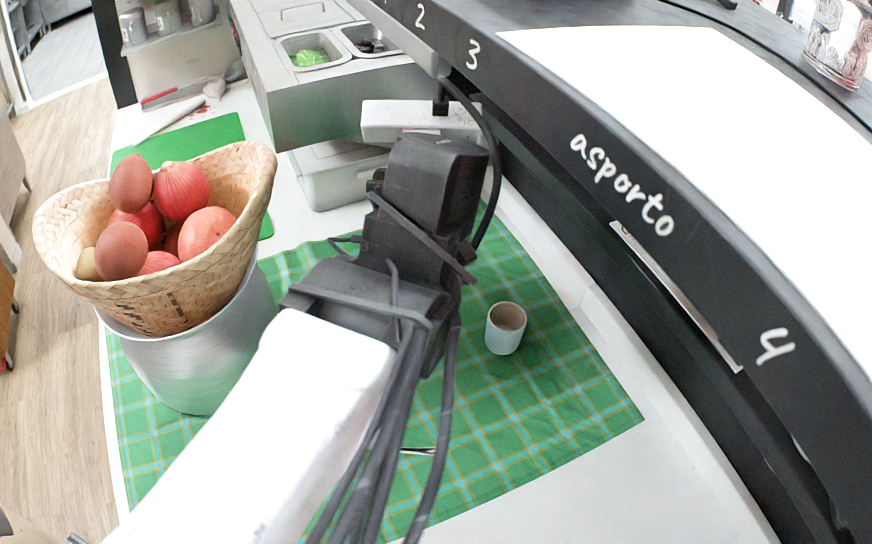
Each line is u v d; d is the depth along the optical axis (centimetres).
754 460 52.5
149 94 128.4
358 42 87.6
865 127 30.0
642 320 69.8
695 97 27.0
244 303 59.9
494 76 31.9
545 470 62.5
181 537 14.3
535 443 65.2
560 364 73.7
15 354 167.3
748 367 19.0
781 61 36.6
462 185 29.5
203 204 56.3
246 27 87.1
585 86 26.3
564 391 70.6
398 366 20.4
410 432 66.0
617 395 70.1
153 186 54.1
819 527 29.6
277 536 17.1
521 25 32.8
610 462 63.1
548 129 28.5
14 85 300.4
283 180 101.0
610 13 37.3
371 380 21.7
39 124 302.7
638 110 24.9
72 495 131.9
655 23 37.1
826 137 26.4
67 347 173.1
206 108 122.3
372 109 37.7
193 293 49.8
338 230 91.4
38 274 199.0
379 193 40.5
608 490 60.3
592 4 38.6
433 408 68.6
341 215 94.1
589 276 78.9
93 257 49.0
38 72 385.0
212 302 52.9
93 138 280.3
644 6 40.6
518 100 30.3
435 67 41.1
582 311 80.6
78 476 137.3
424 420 67.3
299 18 87.4
